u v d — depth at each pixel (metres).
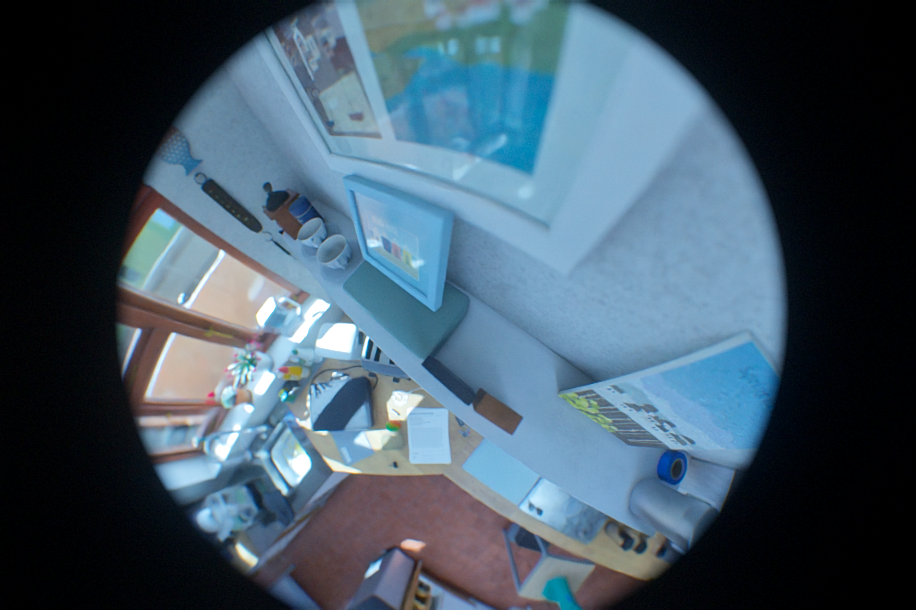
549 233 0.116
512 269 0.218
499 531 1.175
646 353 0.150
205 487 0.510
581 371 0.303
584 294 0.164
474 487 0.728
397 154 0.148
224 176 0.289
